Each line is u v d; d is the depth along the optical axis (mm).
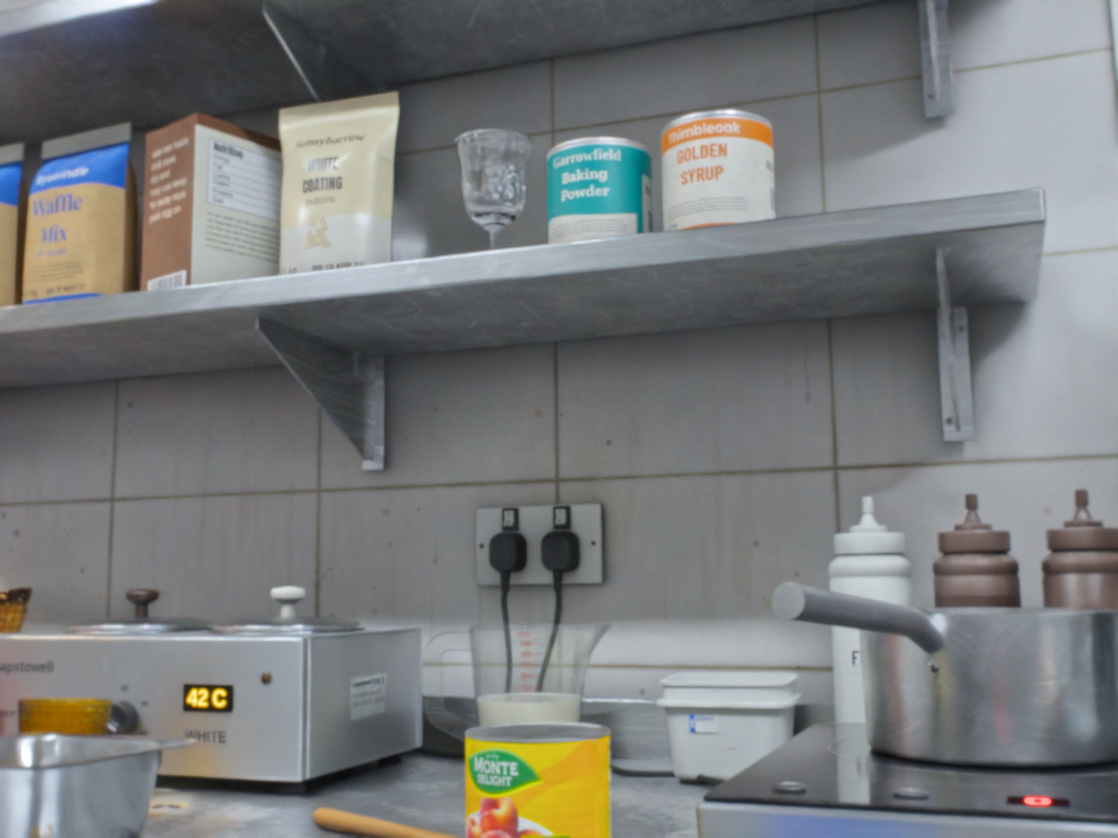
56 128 1565
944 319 1022
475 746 613
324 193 1233
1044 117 1192
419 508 1375
